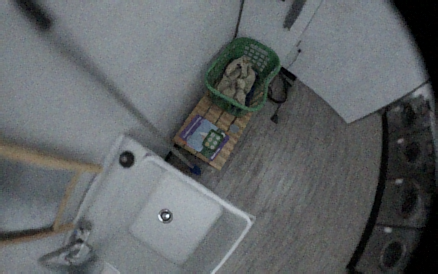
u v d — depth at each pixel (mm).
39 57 143
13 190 163
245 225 512
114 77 355
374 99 791
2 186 133
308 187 1317
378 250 556
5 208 138
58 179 296
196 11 441
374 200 1128
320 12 614
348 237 1101
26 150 176
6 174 140
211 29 640
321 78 1277
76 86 262
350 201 1216
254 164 1400
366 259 681
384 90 592
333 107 1449
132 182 556
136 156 565
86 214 524
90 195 510
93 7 168
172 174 873
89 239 500
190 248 780
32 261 252
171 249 783
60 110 253
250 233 1268
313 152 1387
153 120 733
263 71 1048
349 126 1420
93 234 506
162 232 807
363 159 1306
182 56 596
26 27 84
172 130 1096
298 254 1162
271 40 844
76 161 333
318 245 1154
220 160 976
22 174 181
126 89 430
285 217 1274
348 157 1338
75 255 459
